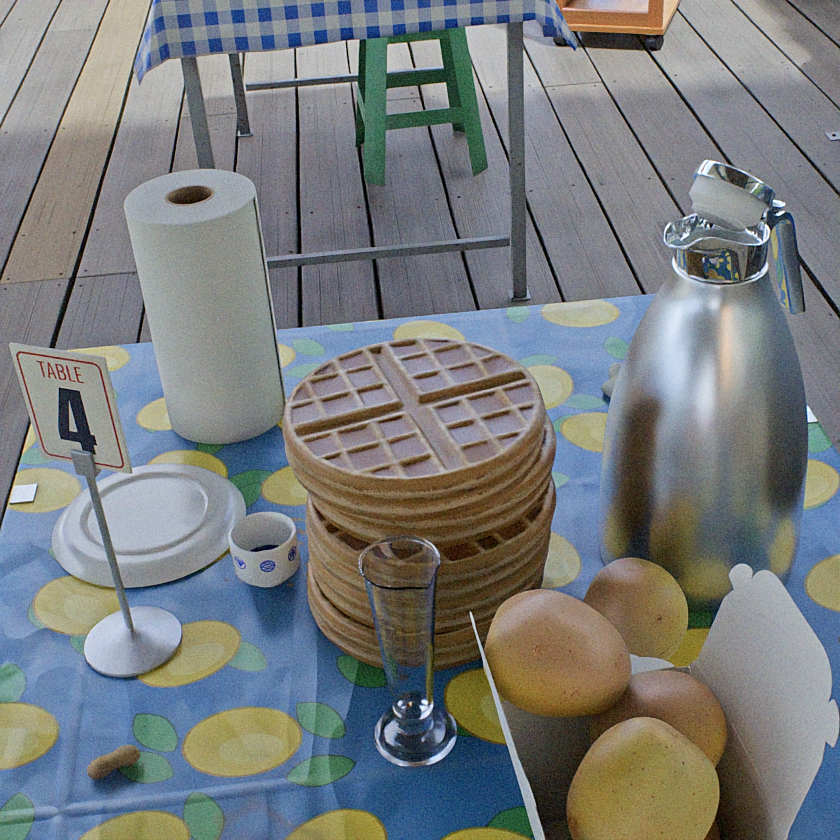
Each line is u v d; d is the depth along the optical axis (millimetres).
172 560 1000
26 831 808
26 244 3208
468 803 807
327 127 3741
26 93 4124
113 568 898
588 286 2872
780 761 673
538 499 870
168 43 2395
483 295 2861
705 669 755
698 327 839
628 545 935
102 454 835
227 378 1108
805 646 654
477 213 3211
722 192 804
